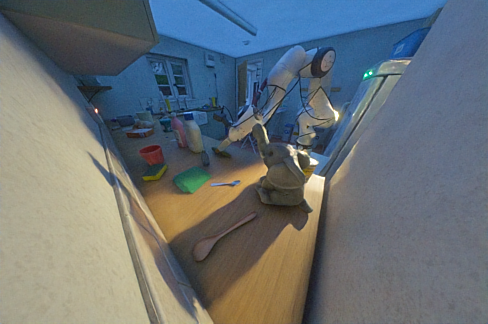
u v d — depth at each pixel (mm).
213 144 844
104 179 192
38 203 63
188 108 2694
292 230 313
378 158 222
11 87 102
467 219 77
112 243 103
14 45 165
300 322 181
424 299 80
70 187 98
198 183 470
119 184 221
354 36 1785
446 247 82
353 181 282
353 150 372
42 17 219
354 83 2022
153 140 934
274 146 327
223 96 3420
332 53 413
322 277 224
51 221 64
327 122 618
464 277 67
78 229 78
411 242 107
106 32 294
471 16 133
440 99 139
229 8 1290
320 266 251
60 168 101
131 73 1758
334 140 1118
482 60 106
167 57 2116
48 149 101
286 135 2978
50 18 224
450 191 94
